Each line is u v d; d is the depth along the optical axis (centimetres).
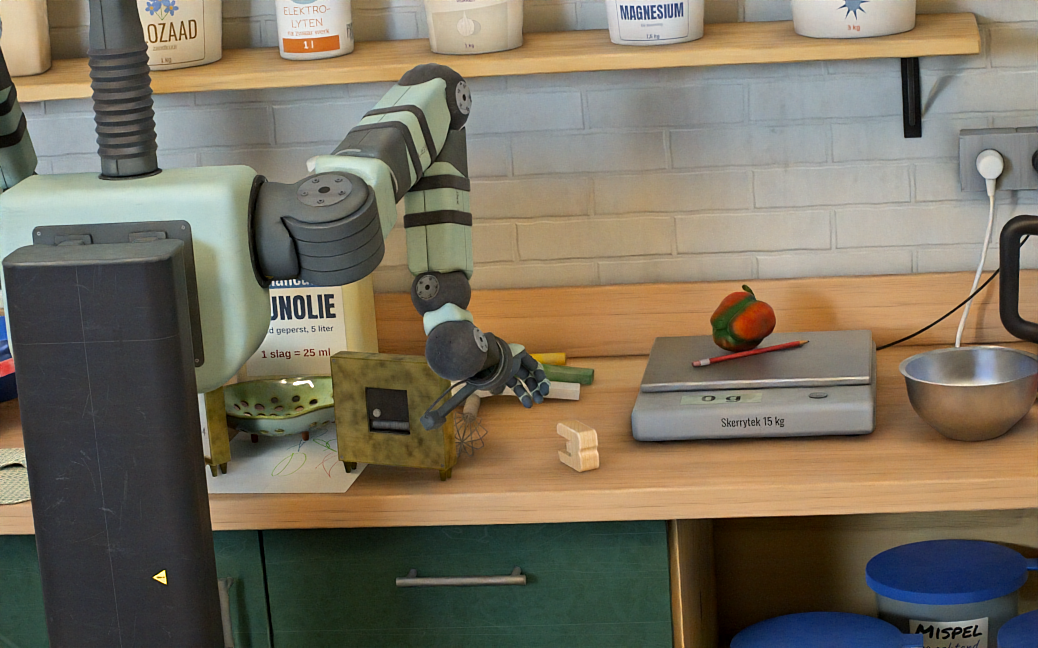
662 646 329.4
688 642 337.8
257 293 290.7
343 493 327.2
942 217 370.9
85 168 385.8
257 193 290.6
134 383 276.7
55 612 284.9
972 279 370.5
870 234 372.9
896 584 361.6
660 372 346.8
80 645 285.3
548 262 380.1
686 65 346.2
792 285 374.1
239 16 377.1
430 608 332.2
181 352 277.5
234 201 283.3
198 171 290.5
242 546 333.5
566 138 375.2
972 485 314.8
